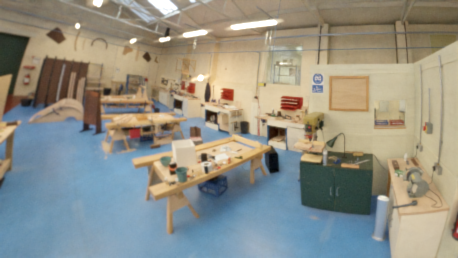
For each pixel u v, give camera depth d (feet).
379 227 3.983
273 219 4.575
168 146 7.582
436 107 5.031
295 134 13.153
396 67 8.354
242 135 14.692
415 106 7.647
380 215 4.138
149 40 19.988
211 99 18.258
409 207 3.155
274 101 16.548
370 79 8.461
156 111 12.325
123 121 4.899
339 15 16.241
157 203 2.780
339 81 8.682
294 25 18.169
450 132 3.806
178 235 2.065
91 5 8.201
